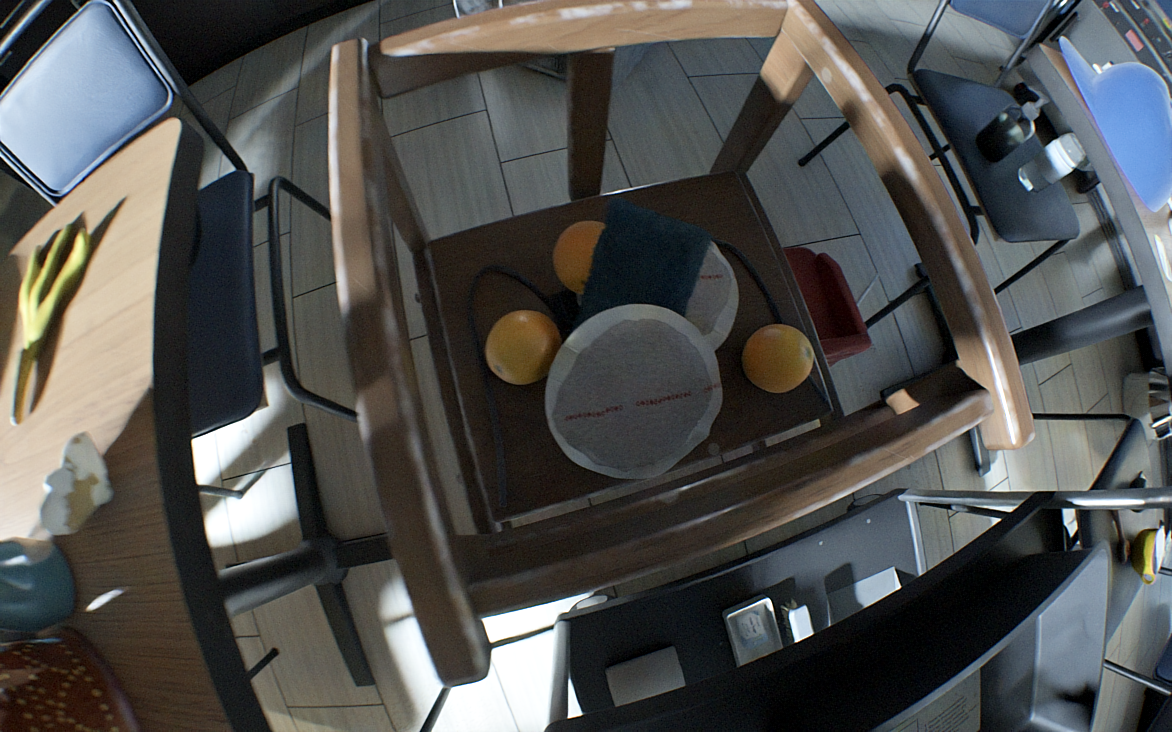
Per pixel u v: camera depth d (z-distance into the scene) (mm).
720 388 401
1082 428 944
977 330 202
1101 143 241
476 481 423
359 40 223
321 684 784
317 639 807
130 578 147
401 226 395
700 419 405
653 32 264
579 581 181
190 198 211
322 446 893
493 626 834
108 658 134
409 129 1051
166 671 138
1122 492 269
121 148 1068
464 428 433
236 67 1126
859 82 227
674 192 469
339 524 862
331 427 901
